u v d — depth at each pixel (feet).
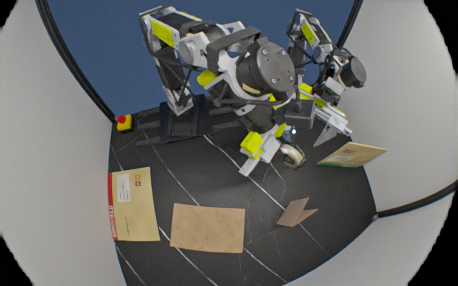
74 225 0.807
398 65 0.843
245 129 2.192
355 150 1.378
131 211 1.552
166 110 2.241
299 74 1.826
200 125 2.114
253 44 0.488
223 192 1.756
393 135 1.187
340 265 0.902
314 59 1.180
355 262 0.758
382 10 0.655
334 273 0.823
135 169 1.838
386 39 0.869
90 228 1.023
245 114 0.796
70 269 0.415
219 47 0.519
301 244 1.376
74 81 1.234
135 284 1.023
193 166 1.913
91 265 0.708
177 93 1.617
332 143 2.086
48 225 0.475
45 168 0.679
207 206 1.668
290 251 1.344
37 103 0.636
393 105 1.121
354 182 1.731
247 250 1.392
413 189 0.704
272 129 0.816
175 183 1.796
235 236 1.483
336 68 0.891
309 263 1.213
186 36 0.642
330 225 1.454
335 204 1.599
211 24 0.680
